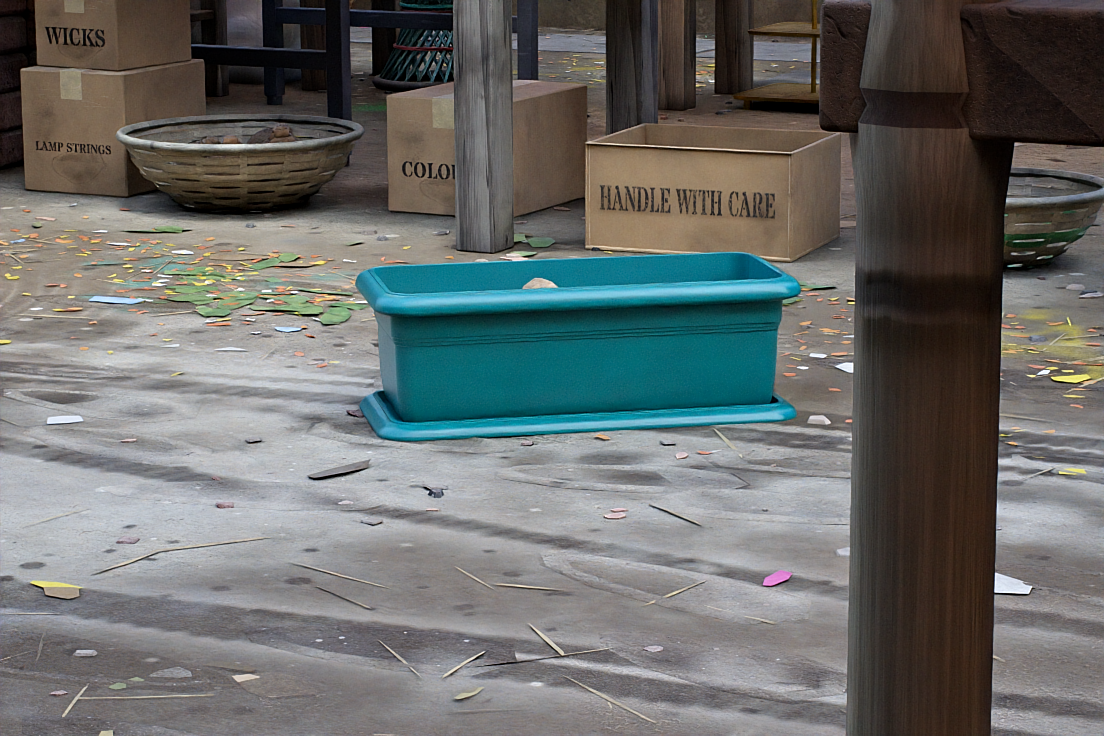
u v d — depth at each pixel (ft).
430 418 10.814
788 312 13.109
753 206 14.442
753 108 20.702
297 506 9.780
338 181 17.265
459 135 14.677
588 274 11.408
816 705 7.722
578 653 8.179
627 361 10.906
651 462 10.386
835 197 15.062
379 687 7.890
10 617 8.550
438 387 10.780
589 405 10.926
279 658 8.148
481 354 10.783
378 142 18.993
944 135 2.087
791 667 8.041
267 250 14.866
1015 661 8.086
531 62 20.052
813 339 12.504
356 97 21.489
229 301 13.455
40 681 7.957
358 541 9.360
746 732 7.512
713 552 9.211
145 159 15.896
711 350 10.964
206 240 15.183
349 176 17.467
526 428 10.807
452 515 9.683
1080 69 2.043
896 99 2.094
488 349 10.784
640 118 16.197
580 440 10.727
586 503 9.826
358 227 15.579
